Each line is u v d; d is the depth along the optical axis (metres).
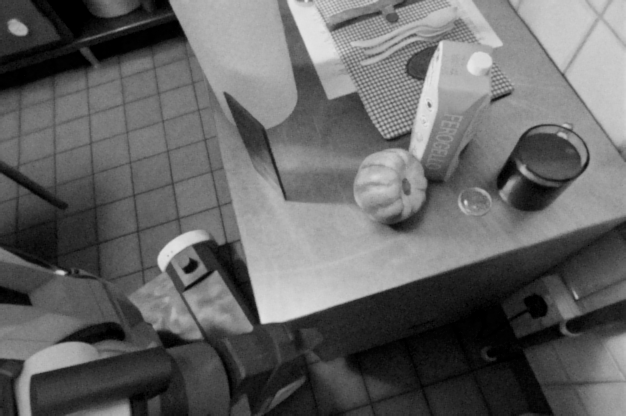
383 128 0.614
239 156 0.631
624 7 0.507
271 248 0.565
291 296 0.535
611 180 0.550
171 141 1.719
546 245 0.553
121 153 1.723
